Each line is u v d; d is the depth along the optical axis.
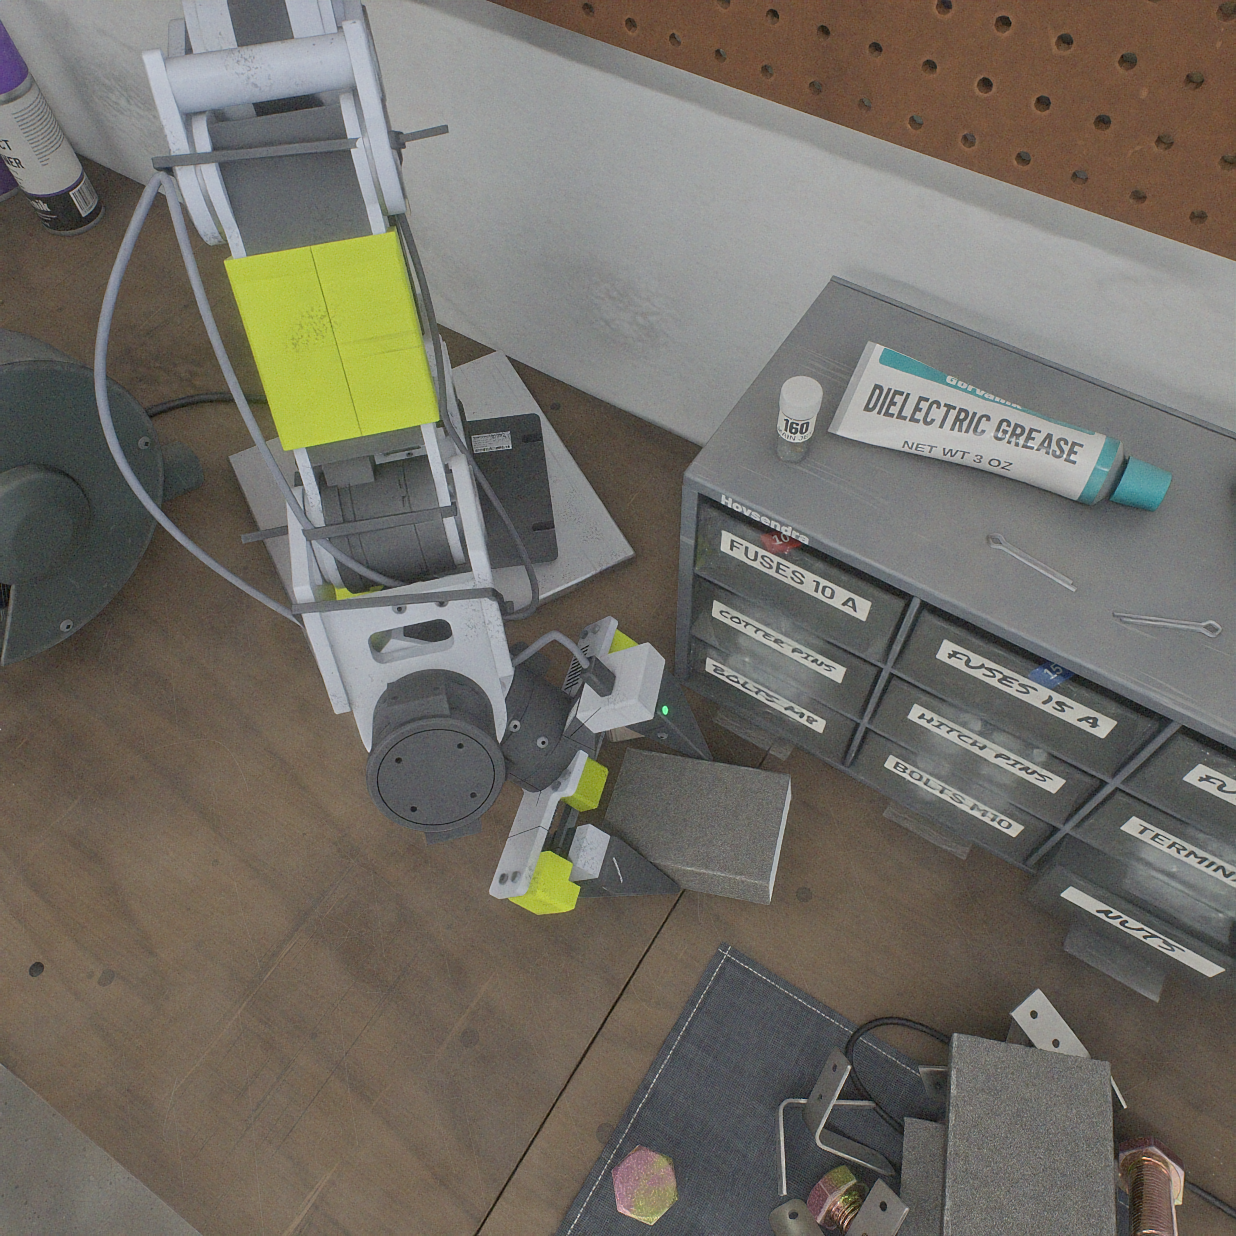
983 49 0.426
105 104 0.882
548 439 0.761
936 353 0.520
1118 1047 0.555
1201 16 0.376
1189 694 0.422
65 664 0.686
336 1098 0.550
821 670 0.554
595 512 0.727
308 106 0.415
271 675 0.679
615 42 0.521
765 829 0.549
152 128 0.869
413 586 0.443
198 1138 0.541
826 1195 0.495
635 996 0.572
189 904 0.604
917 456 0.487
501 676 0.458
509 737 0.501
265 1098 0.550
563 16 0.527
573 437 0.777
